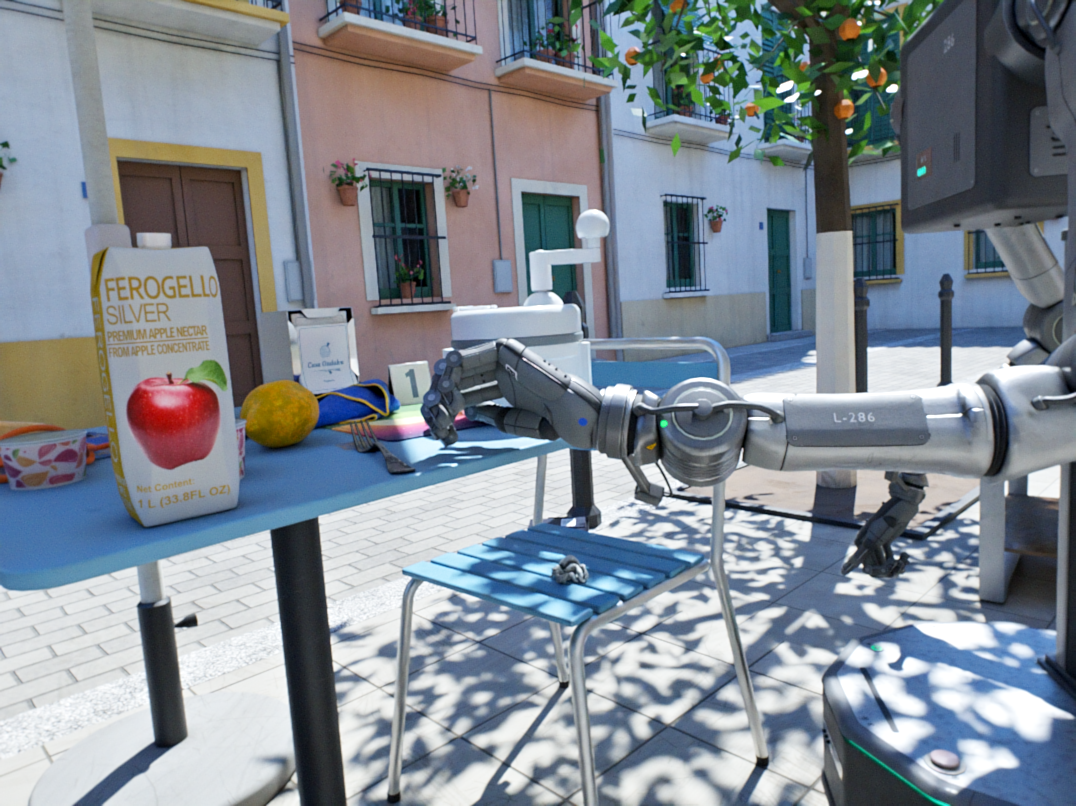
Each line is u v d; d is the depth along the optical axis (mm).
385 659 1906
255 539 3048
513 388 686
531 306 834
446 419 655
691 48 3093
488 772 1415
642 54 2855
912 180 1116
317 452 762
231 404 545
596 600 1106
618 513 3080
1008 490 2467
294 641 917
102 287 489
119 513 559
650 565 1260
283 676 1850
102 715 1722
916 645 1272
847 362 3132
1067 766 937
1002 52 819
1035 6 723
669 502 3196
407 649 1305
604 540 1416
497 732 1547
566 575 1176
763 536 2681
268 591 2450
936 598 2067
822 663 1746
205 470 526
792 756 1407
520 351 649
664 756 1430
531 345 826
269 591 2450
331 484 611
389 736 1557
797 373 7787
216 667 1921
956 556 2371
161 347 503
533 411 687
